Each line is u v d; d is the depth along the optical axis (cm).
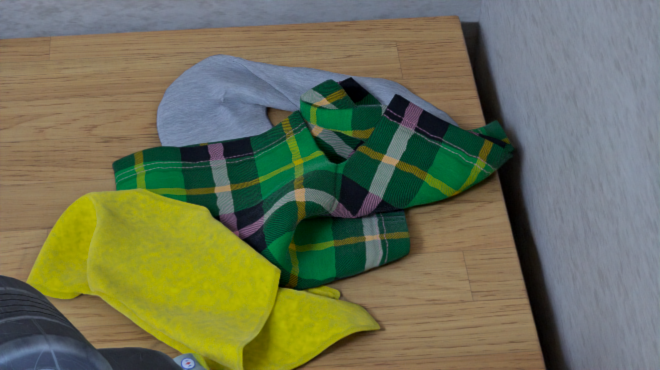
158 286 87.9
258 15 109.4
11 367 47.7
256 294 87.1
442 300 89.4
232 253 88.0
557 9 86.2
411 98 101.5
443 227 93.7
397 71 104.4
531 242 97.5
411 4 110.0
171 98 100.6
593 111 79.3
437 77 104.0
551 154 90.0
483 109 112.2
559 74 86.7
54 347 48.3
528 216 97.9
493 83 107.5
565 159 86.4
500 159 95.6
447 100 102.3
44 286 89.0
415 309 88.9
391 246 90.6
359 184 92.1
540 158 93.2
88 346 49.3
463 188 94.8
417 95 102.6
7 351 47.6
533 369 85.8
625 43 72.4
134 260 88.8
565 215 87.3
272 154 96.1
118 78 103.5
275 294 86.9
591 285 82.1
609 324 78.7
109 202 91.4
